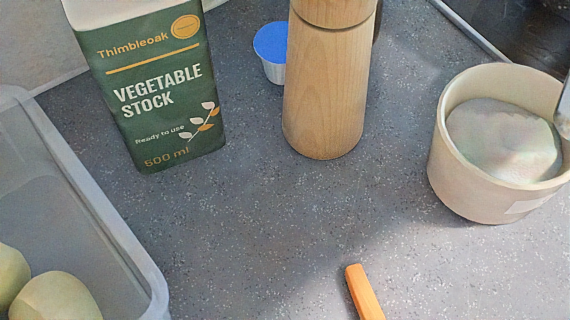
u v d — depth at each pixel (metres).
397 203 0.372
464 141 0.360
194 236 0.360
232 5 0.462
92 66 0.286
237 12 0.458
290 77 0.337
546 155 0.338
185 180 0.381
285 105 0.366
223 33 0.447
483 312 0.336
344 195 0.375
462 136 0.362
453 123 0.364
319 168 0.385
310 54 0.306
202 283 0.345
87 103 0.412
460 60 0.433
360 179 0.381
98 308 0.325
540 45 0.432
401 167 0.386
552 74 0.418
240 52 0.437
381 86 0.421
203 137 0.370
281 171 0.384
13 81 0.400
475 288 0.344
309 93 0.332
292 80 0.336
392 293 0.342
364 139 0.397
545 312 0.337
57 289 0.307
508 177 0.341
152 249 0.356
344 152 0.384
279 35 0.402
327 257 0.353
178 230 0.362
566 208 0.371
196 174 0.383
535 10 0.450
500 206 0.334
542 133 0.351
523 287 0.344
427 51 0.437
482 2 0.455
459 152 0.322
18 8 0.362
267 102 0.413
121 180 0.381
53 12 0.379
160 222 0.365
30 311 0.302
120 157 0.390
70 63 0.418
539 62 0.424
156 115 0.333
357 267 0.338
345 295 0.341
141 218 0.367
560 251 0.356
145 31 0.279
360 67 0.320
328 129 0.356
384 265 0.351
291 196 0.375
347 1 0.270
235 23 0.452
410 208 0.370
